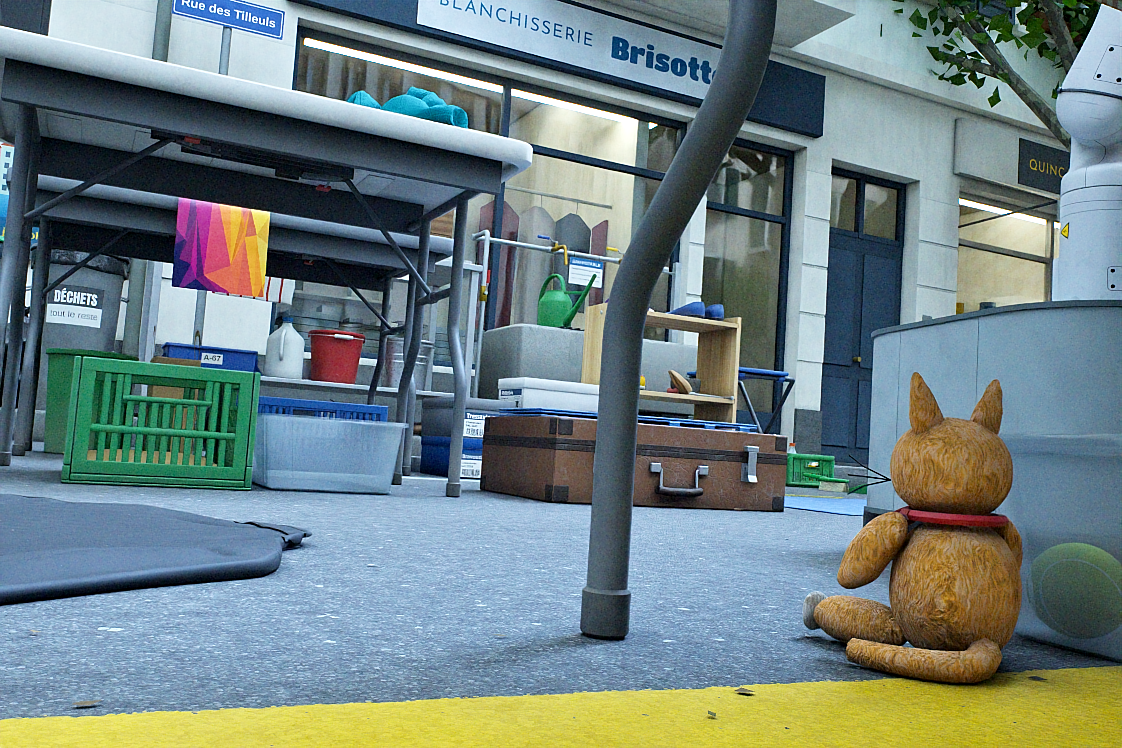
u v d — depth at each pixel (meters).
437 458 3.075
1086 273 1.189
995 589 0.540
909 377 1.208
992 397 0.582
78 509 0.973
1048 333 1.004
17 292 1.906
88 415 1.585
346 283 3.076
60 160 2.038
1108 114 1.182
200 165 2.163
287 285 4.240
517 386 3.081
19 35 1.534
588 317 3.393
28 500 1.013
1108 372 0.969
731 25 0.498
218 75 1.668
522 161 1.926
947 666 0.508
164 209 2.575
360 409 2.752
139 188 2.105
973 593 0.538
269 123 1.742
